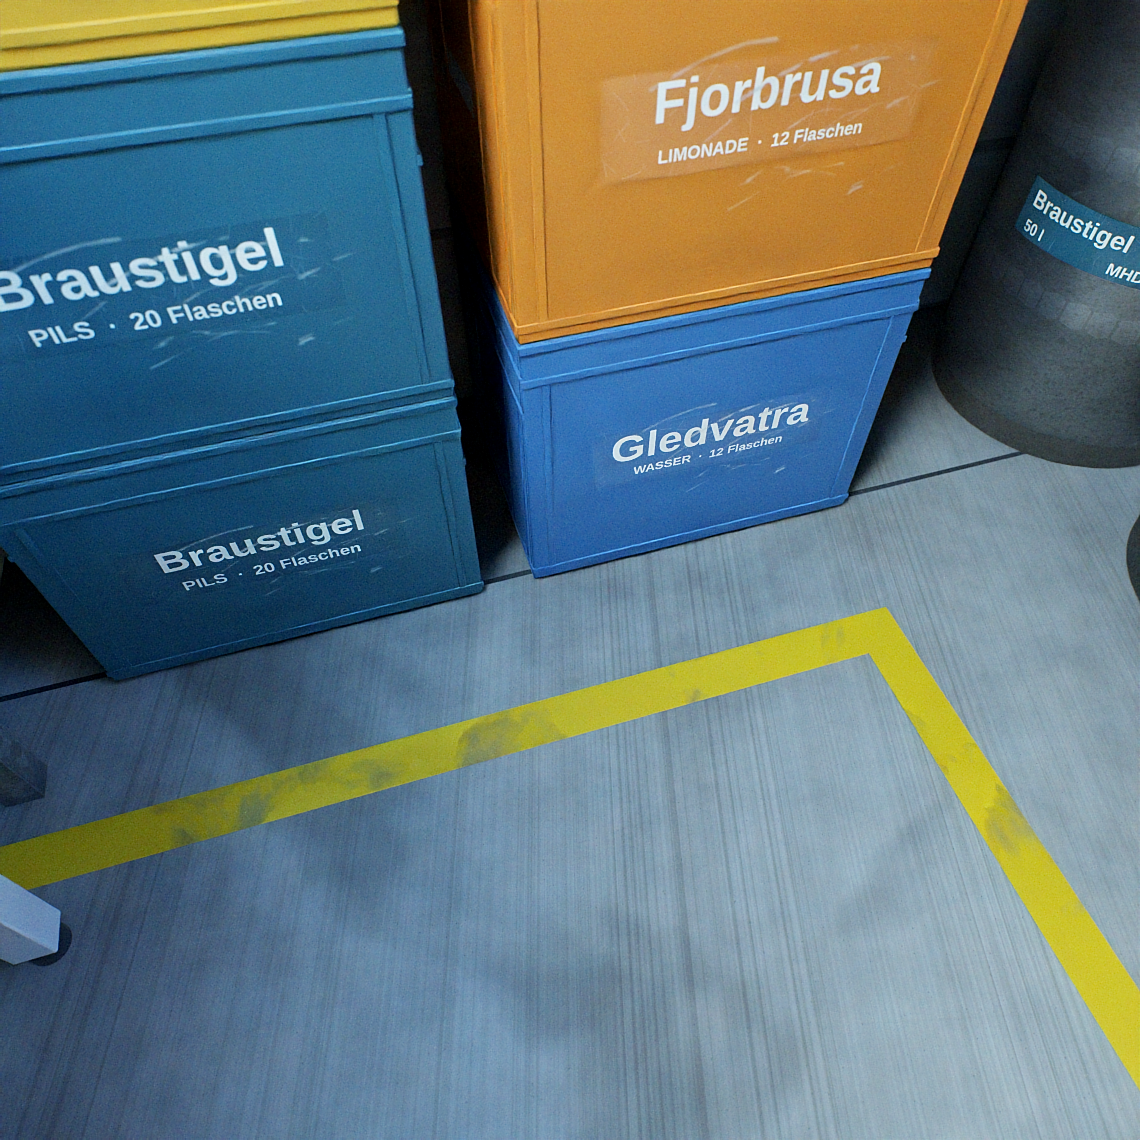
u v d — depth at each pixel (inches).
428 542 34.11
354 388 27.36
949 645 36.42
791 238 28.03
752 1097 26.12
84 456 26.19
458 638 36.63
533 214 24.61
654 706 34.55
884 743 33.55
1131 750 33.36
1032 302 38.88
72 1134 25.52
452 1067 26.61
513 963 28.50
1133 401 39.47
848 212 27.92
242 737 33.70
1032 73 41.35
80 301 22.59
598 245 26.04
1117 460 42.53
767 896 29.87
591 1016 27.51
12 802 31.75
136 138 20.02
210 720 34.16
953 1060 26.74
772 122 24.64
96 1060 26.73
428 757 33.15
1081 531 40.44
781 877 30.28
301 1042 27.04
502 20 20.50
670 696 34.84
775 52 23.11
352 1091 26.21
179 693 34.93
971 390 44.09
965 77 25.43
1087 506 41.44
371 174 22.36
